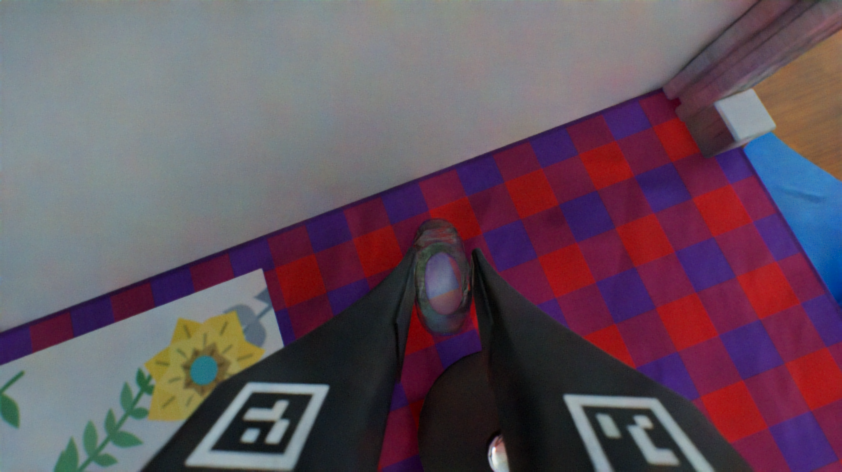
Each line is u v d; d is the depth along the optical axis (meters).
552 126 0.231
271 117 0.118
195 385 0.211
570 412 0.062
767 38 0.169
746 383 0.200
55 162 0.102
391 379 0.092
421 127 0.164
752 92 0.205
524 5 0.111
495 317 0.100
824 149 0.955
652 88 0.231
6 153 0.093
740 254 0.214
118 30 0.073
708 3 0.152
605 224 0.221
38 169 0.102
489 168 0.231
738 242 0.216
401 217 0.227
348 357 0.079
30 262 0.152
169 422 0.208
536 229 0.222
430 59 0.119
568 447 0.056
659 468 0.052
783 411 0.197
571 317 0.211
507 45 0.128
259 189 0.164
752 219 0.218
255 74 0.098
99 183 0.118
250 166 0.142
